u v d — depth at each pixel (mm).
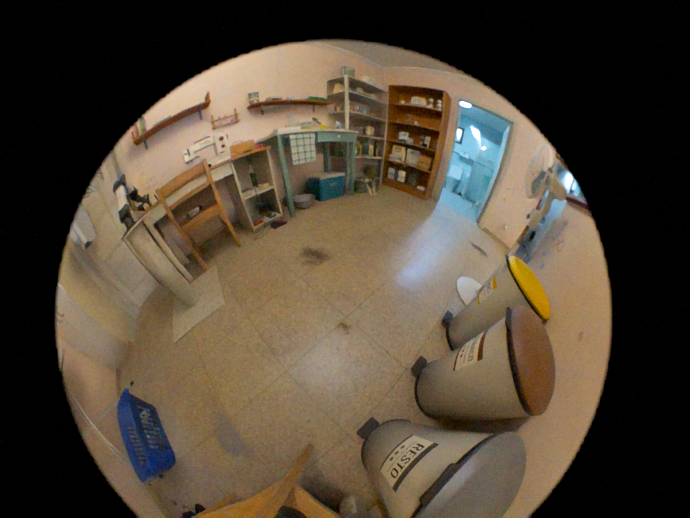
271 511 109
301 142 767
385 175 1975
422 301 867
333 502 384
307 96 518
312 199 1382
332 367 705
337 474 465
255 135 734
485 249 1232
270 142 734
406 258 1052
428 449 207
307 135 731
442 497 81
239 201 1012
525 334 170
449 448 168
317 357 729
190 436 484
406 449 262
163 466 244
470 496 60
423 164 1358
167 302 949
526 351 155
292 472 265
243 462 467
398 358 713
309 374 691
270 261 1064
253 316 844
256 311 860
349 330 791
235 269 1052
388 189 1930
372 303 865
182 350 737
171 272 628
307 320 824
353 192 1657
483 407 247
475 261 1092
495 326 278
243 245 1207
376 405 615
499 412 197
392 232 1225
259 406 615
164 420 490
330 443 540
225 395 629
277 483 217
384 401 621
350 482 441
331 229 1241
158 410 512
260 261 1072
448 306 848
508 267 323
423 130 957
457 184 2543
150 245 418
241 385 659
